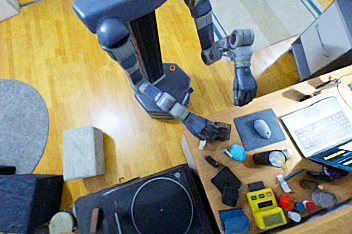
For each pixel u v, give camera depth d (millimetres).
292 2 1926
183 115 715
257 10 1928
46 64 1932
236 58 613
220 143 856
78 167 1344
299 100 877
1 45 2049
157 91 758
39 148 1668
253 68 1750
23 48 2014
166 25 1960
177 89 1474
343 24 1153
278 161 677
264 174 805
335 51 1227
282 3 1931
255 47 1806
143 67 1226
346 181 773
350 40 1113
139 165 1573
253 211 744
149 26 914
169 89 1478
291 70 1717
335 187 770
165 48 1880
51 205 1408
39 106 1789
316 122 838
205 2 734
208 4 736
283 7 1916
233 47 619
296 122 845
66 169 1348
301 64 1604
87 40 1980
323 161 720
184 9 2004
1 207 1201
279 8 1916
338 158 700
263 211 720
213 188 804
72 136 1415
